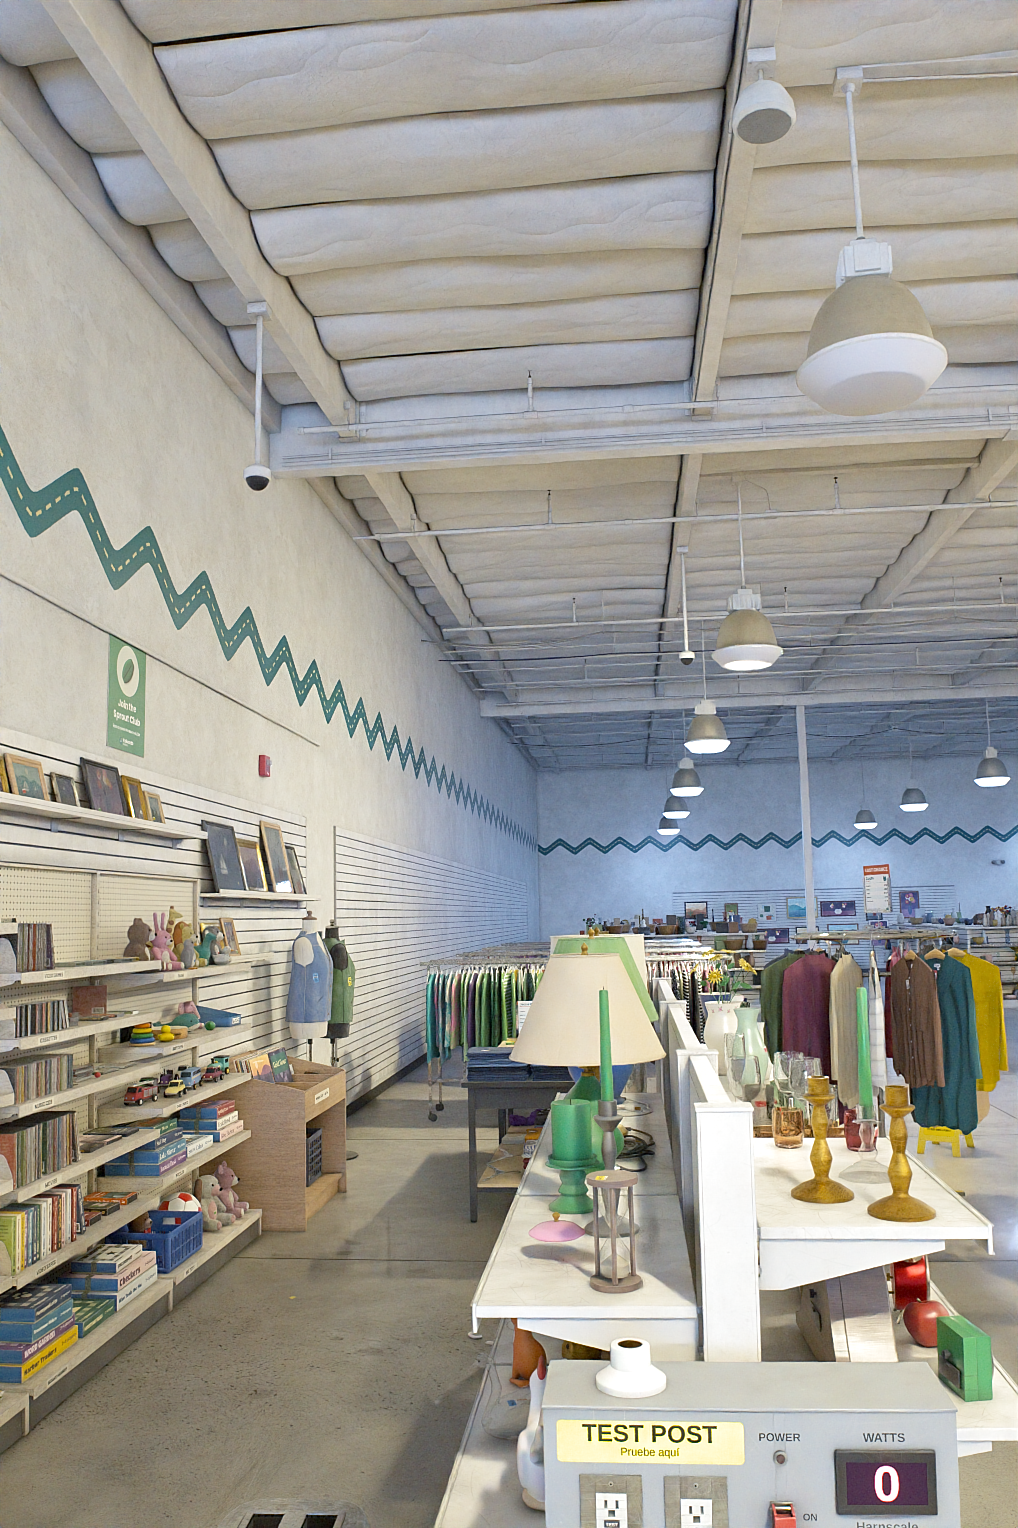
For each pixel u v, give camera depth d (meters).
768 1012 6.443
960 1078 6.027
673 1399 1.291
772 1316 1.861
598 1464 1.271
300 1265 5.477
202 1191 5.588
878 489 9.951
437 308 6.781
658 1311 1.486
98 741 5.299
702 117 4.932
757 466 9.327
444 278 6.321
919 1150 7.631
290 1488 3.282
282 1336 4.526
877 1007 5.904
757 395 7.745
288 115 4.815
